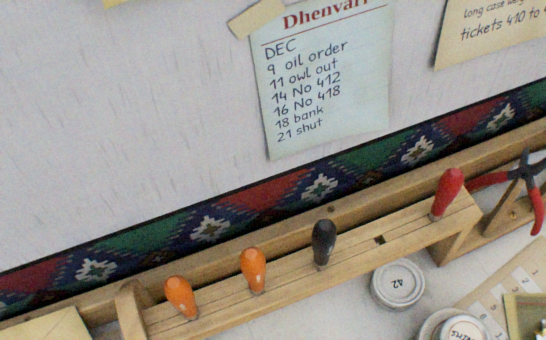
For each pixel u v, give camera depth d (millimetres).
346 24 320
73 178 332
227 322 359
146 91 298
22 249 370
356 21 321
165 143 343
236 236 494
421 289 460
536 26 401
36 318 412
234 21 281
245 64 314
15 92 258
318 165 448
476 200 540
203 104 328
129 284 392
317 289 379
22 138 285
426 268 495
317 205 511
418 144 495
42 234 366
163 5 255
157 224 419
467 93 455
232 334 462
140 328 344
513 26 390
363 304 476
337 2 301
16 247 365
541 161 399
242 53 306
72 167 323
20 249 369
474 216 404
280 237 466
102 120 302
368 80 374
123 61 273
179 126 335
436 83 420
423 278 466
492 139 525
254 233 468
